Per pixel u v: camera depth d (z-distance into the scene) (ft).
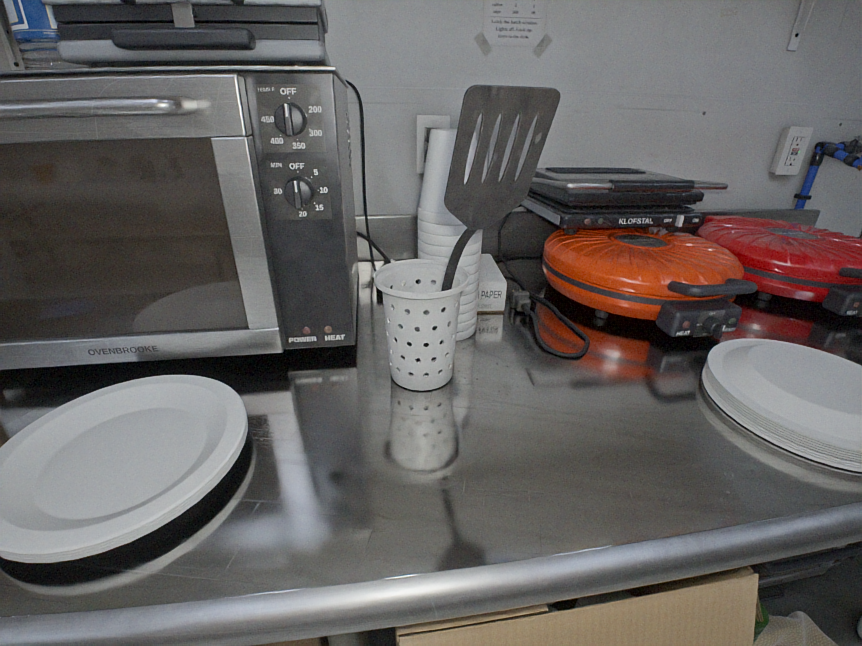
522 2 2.626
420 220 1.839
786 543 1.104
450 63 2.732
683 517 1.147
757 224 2.850
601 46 2.809
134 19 1.519
